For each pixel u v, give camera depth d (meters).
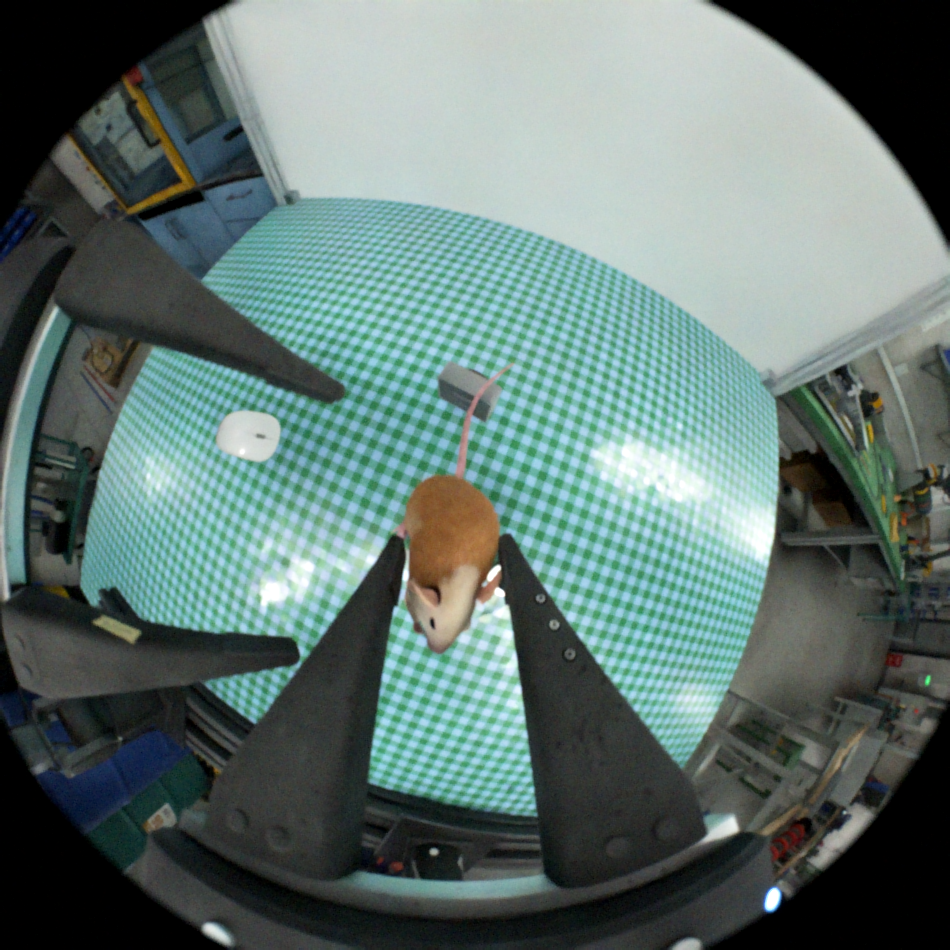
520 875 0.644
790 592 1.117
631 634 0.269
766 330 0.287
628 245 0.317
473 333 0.320
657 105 0.096
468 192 0.328
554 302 0.340
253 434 0.261
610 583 0.278
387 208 0.367
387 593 0.076
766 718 0.923
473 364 0.312
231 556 0.253
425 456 0.289
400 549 0.093
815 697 0.938
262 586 0.251
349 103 0.169
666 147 0.144
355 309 0.318
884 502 0.397
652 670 0.261
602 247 0.344
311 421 0.288
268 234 0.348
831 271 0.119
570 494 0.293
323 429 0.287
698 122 0.089
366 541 0.270
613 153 0.187
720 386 0.344
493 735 0.238
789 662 1.017
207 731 0.166
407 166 0.294
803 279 0.167
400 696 0.242
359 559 0.266
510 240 0.362
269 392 0.290
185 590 0.236
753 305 0.269
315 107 0.166
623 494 0.297
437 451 0.291
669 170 0.171
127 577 0.222
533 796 0.218
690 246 0.258
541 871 0.435
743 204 0.149
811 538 0.911
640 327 0.347
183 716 0.160
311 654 0.053
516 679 0.254
